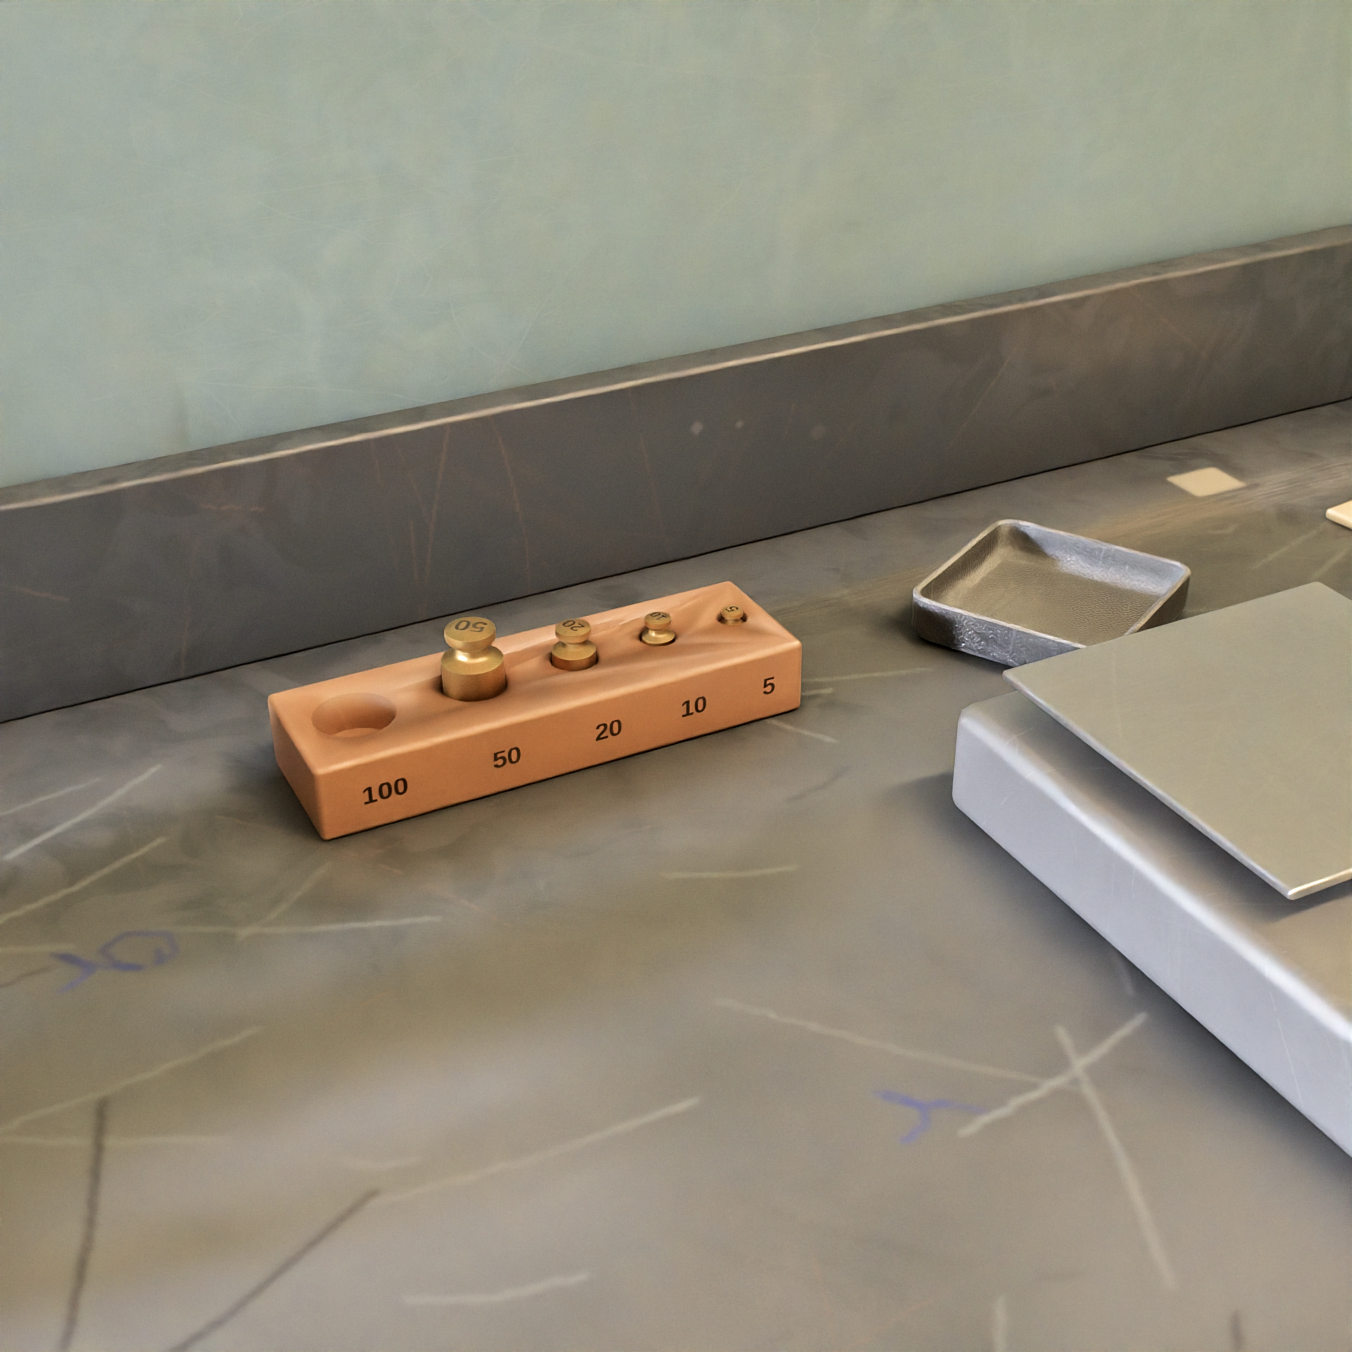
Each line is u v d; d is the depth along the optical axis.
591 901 0.491
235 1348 0.370
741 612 0.569
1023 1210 0.397
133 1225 0.398
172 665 0.587
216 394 0.572
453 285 0.590
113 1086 0.434
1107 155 0.679
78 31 0.507
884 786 0.534
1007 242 0.678
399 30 0.545
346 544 0.595
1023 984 0.460
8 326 0.535
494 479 0.608
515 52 0.564
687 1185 0.405
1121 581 0.626
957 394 0.676
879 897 0.490
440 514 0.605
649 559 0.650
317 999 0.459
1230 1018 0.431
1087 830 0.465
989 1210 0.397
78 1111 0.427
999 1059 0.437
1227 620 0.522
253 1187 0.406
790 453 0.656
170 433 0.571
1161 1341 0.368
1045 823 0.481
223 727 0.568
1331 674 0.496
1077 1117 0.420
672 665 0.547
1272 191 0.722
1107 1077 0.431
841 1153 0.412
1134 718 0.479
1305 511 0.682
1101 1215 0.396
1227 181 0.710
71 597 0.562
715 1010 0.453
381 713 0.539
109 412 0.559
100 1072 0.438
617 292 0.617
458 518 0.608
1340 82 0.712
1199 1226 0.392
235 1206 0.402
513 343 0.608
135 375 0.558
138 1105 0.429
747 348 0.638
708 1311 0.376
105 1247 0.393
